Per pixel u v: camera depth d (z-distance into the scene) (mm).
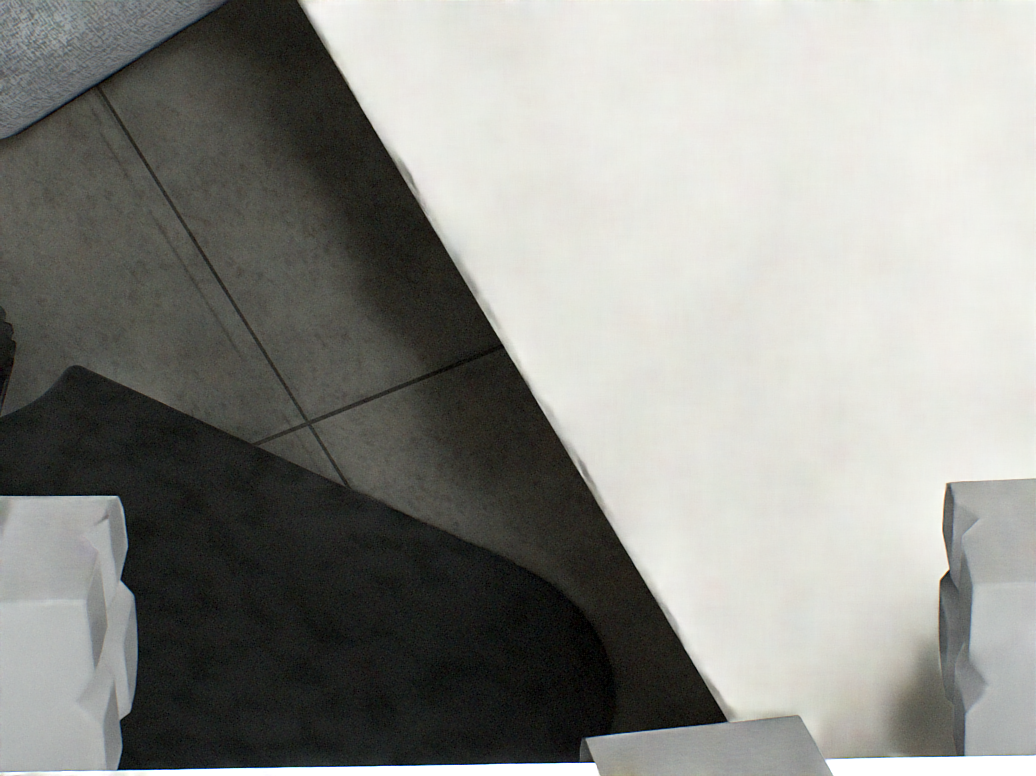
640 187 424
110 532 215
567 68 419
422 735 1293
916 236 411
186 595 1318
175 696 1261
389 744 1281
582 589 1424
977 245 408
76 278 1447
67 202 1425
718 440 440
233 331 1426
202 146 1378
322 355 1413
